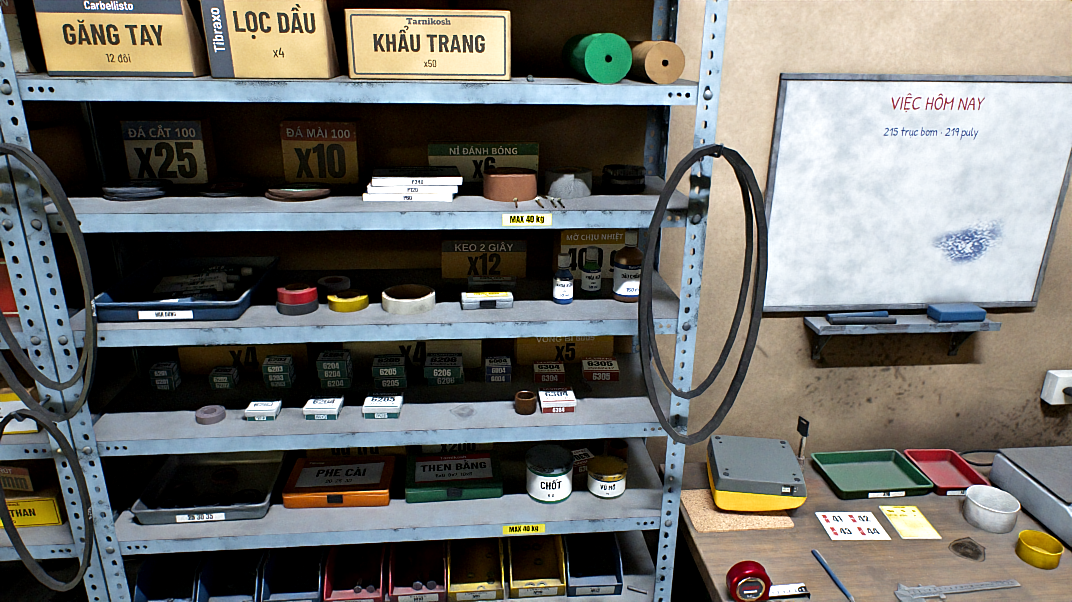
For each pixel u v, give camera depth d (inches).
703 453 65.36
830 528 55.81
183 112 51.46
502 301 47.36
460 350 55.80
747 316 61.11
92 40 39.67
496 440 48.22
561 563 55.57
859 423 65.84
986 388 65.84
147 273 50.90
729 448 59.79
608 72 41.47
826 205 57.89
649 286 43.57
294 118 49.87
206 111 51.58
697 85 41.55
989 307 62.40
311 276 53.36
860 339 62.88
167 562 57.25
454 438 47.87
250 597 54.09
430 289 48.03
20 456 45.41
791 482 55.28
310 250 55.69
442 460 55.48
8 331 41.27
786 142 55.83
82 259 39.44
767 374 63.20
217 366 53.16
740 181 41.93
